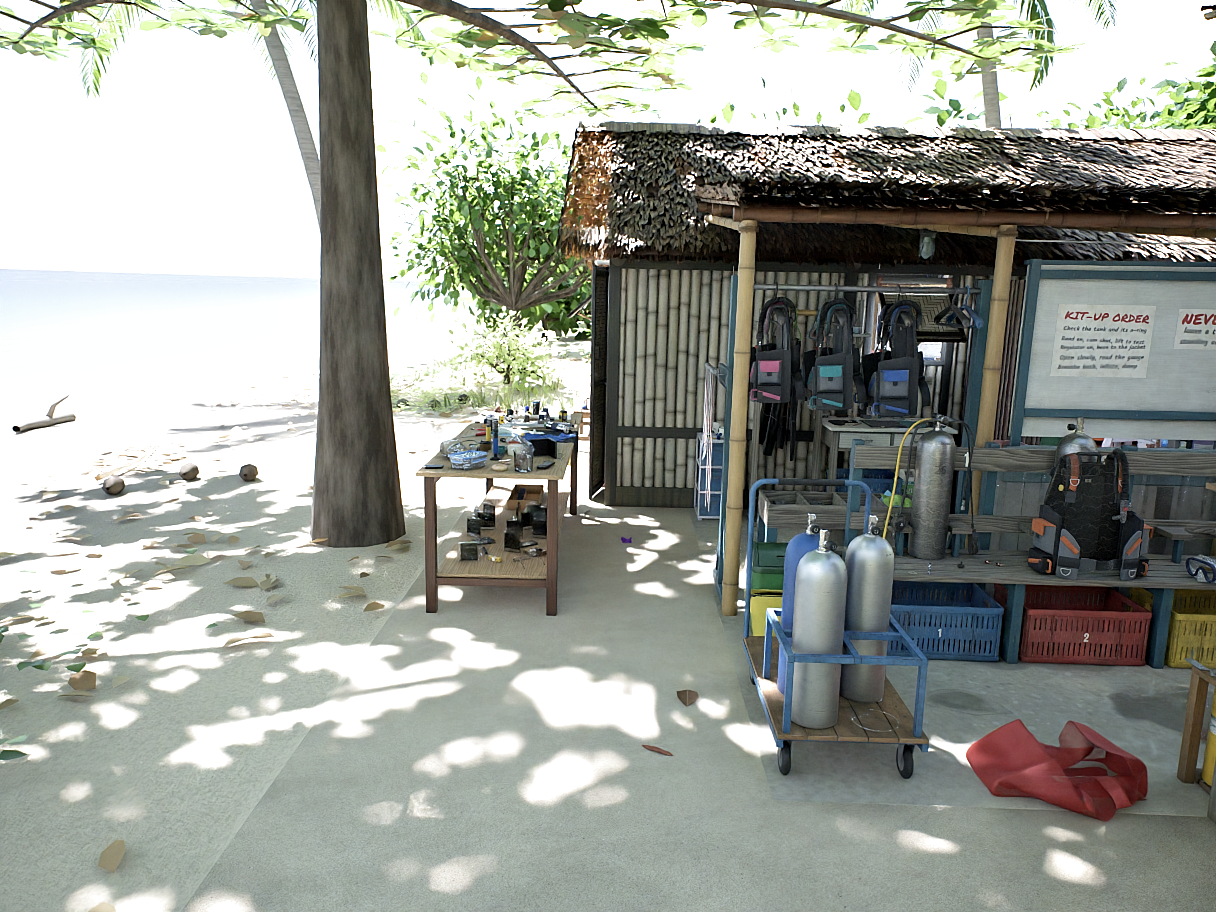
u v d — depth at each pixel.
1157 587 4.249
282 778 3.227
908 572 4.286
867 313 6.934
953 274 6.869
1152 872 2.834
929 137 8.702
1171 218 4.482
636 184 7.541
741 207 4.325
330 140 5.636
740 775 3.306
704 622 4.793
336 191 5.682
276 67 14.344
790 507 5.078
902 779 3.309
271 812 3.024
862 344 6.870
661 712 3.774
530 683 4.018
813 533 3.423
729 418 5.048
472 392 13.170
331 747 3.442
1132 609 4.676
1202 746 3.626
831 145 8.478
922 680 3.176
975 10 7.430
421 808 3.058
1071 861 2.872
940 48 8.531
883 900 2.660
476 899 2.620
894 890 2.705
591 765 3.349
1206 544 4.888
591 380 7.217
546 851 2.843
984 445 4.696
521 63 9.742
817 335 4.878
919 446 4.465
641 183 7.598
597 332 7.288
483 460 4.789
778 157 8.184
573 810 3.064
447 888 2.664
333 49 5.533
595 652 4.370
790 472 7.186
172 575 5.358
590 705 3.822
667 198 7.247
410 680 4.024
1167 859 2.901
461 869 2.749
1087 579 4.260
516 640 4.495
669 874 2.747
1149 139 8.588
